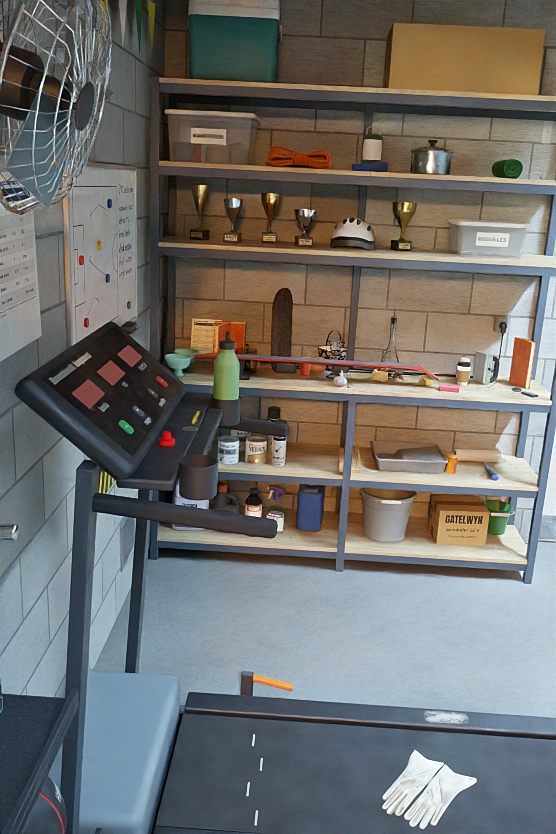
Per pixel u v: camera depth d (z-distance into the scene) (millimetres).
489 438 3984
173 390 2164
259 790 2167
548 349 3842
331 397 3501
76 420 1595
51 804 1405
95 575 2855
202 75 3231
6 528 1191
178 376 3548
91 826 1939
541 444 3981
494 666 3052
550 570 3860
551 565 3913
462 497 3925
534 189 3212
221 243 3431
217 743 2339
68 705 1414
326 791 2176
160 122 3228
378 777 2238
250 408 3995
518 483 3616
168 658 2997
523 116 3519
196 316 3872
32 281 2005
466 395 3487
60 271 2248
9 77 1237
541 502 3594
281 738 2375
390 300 3808
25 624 2129
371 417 3980
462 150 3599
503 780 2252
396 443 3913
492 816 2119
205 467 1657
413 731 2436
